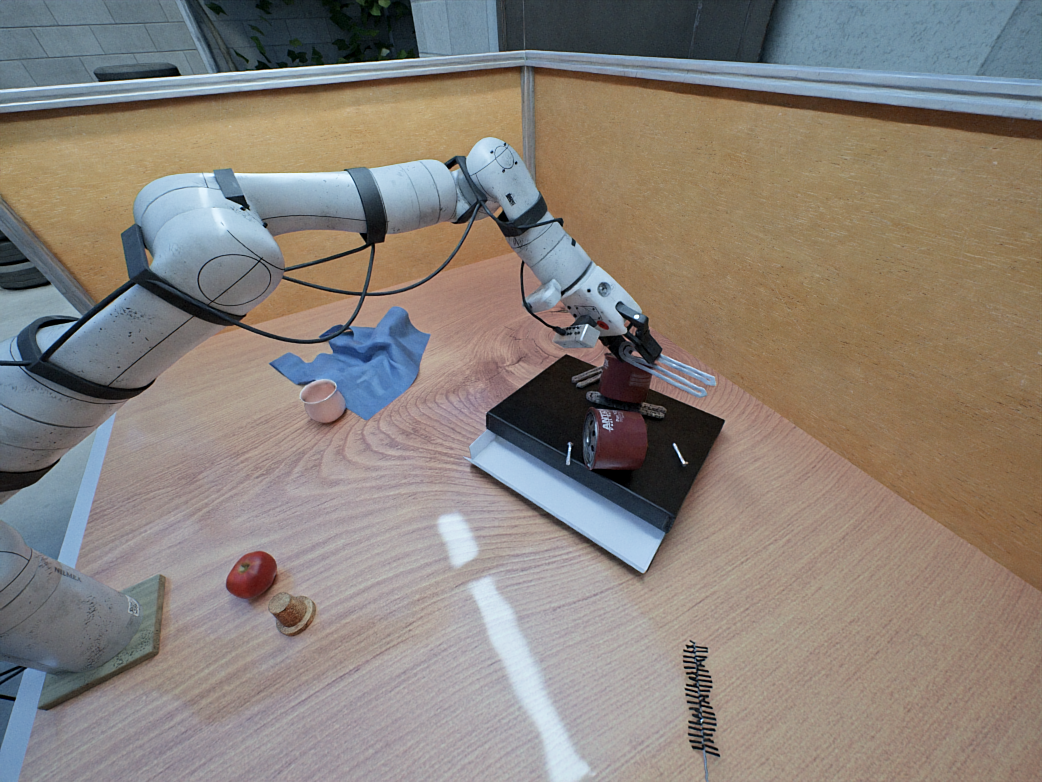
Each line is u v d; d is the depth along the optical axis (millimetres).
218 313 332
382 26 4433
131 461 799
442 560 632
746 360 859
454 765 457
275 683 520
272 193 382
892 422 657
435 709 495
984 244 495
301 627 557
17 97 710
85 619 493
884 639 535
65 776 461
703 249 850
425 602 587
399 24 4497
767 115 651
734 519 668
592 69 895
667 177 862
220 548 659
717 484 718
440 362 1001
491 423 757
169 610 590
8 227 797
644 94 836
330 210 409
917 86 475
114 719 498
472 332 1093
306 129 960
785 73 584
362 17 4296
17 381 311
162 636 565
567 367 894
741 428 812
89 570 638
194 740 481
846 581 590
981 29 563
